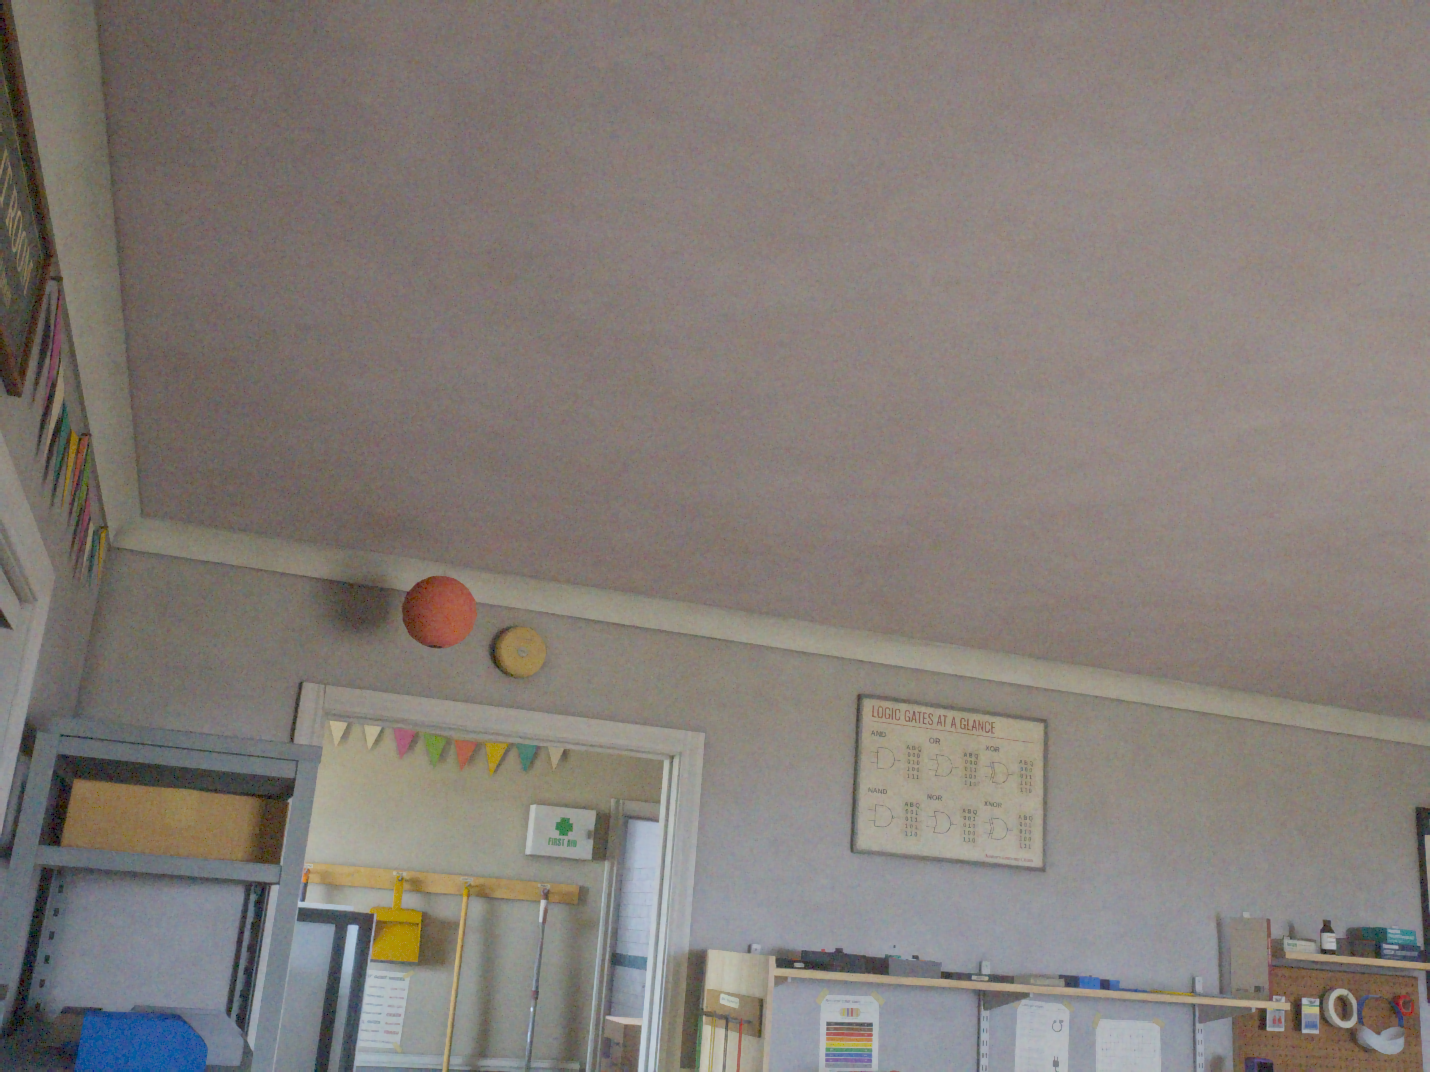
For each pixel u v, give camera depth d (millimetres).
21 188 1449
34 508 1992
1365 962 4019
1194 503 2595
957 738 3952
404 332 2096
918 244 1715
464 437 2540
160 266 1936
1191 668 4031
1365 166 1479
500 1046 5446
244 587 3343
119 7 1372
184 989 3099
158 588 3272
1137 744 4181
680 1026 3467
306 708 3316
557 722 3532
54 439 2072
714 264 1807
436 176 1643
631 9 1316
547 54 1394
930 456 2454
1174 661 3956
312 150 1606
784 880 3673
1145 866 4093
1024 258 1730
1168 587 3186
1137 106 1405
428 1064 5327
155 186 1717
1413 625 3357
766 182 1601
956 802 3903
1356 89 1352
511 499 2897
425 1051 5341
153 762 2322
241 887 3189
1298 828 4329
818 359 2079
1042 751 4044
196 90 1504
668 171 1593
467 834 5586
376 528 3200
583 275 1866
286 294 1995
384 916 5322
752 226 1703
